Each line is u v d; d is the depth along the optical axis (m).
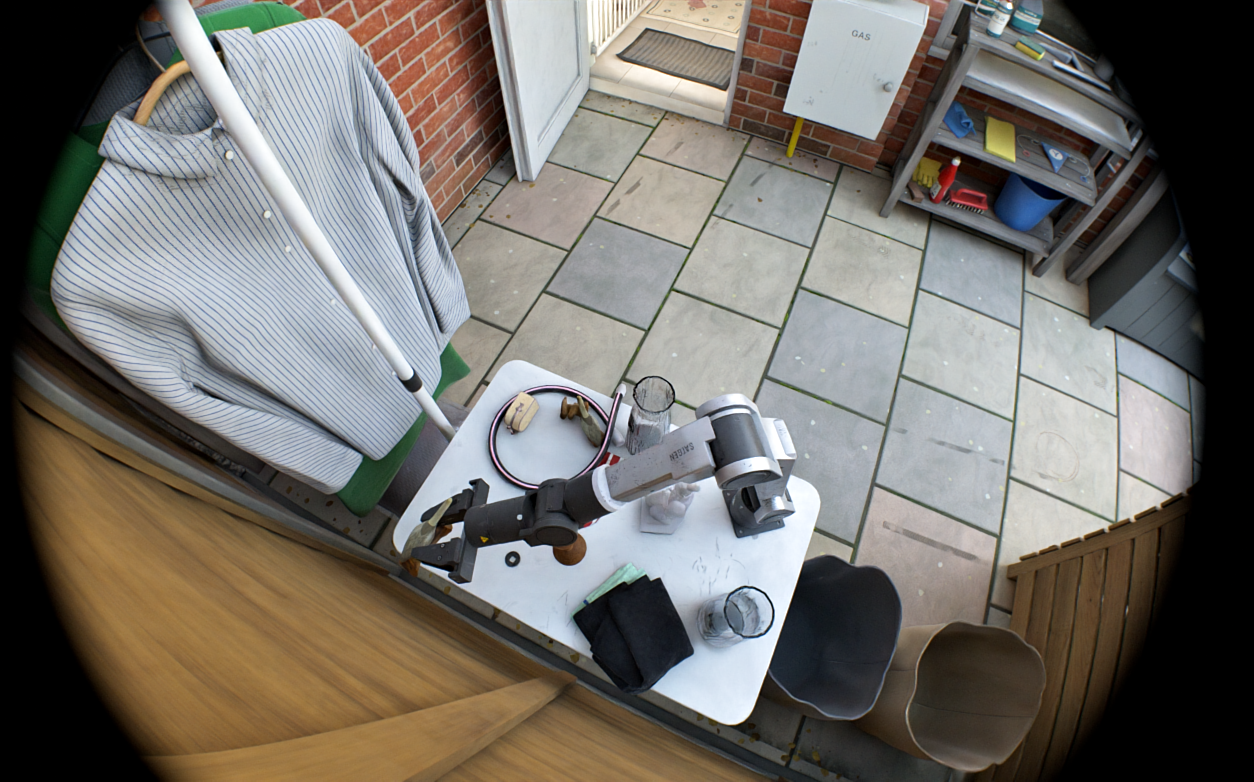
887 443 1.750
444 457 0.979
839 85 1.937
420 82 1.778
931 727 1.284
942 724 1.255
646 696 1.402
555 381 1.054
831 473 1.703
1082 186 1.761
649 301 2.041
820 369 1.888
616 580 0.859
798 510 0.924
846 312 2.008
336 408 0.824
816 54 1.879
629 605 0.809
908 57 1.728
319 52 0.547
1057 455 1.713
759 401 1.829
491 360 1.921
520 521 0.662
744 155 2.455
